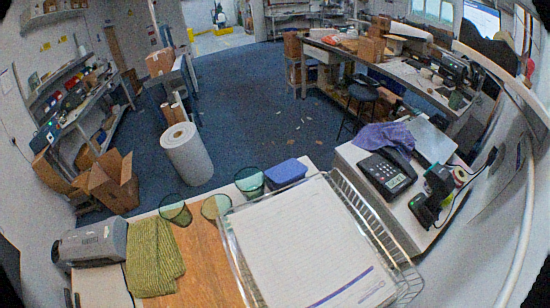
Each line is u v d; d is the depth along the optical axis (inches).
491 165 13.03
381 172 23.41
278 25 215.50
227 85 123.57
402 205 20.72
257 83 120.48
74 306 6.18
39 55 28.84
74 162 55.97
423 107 87.96
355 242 11.83
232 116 93.79
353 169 26.69
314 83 94.95
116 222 14.95
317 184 16.18
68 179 48.53
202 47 247.73
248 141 78.55
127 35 144.73
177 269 13.62
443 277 7.28
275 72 132.51
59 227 35.27
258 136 80.33
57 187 36.74
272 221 14.01
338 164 30.83
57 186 36.44
